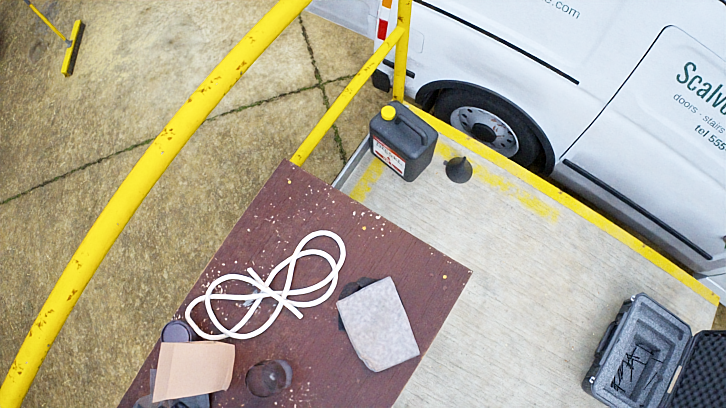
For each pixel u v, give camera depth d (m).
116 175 2.500
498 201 1.787
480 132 2.204
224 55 2.789
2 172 2.521
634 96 1.359
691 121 1.278
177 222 2.399
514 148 2.195
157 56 2.807
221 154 2.539
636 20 1.150
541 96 1.650
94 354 2.130
